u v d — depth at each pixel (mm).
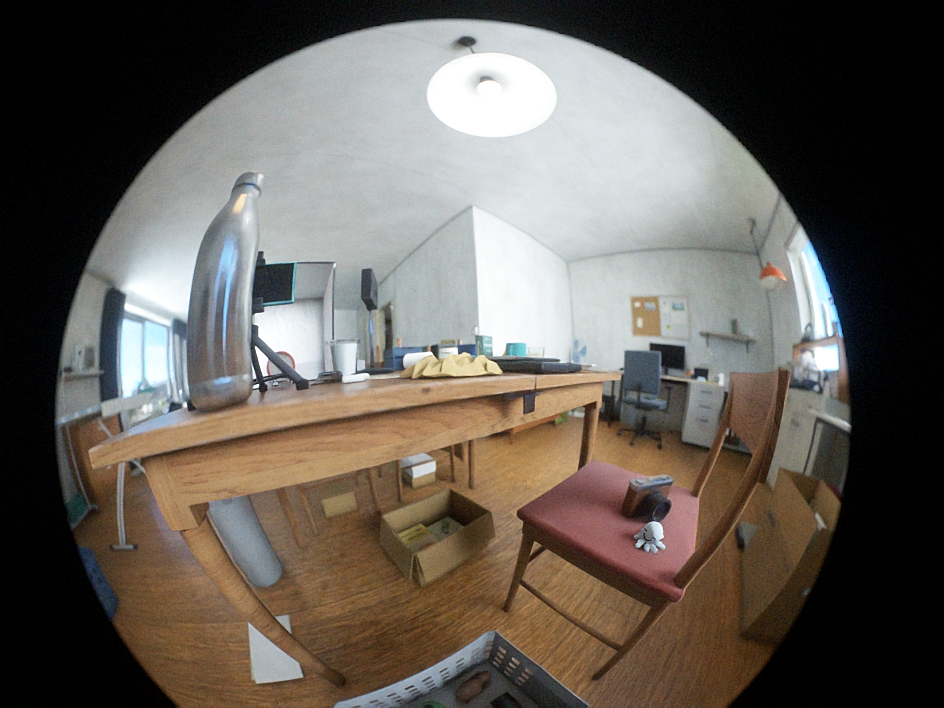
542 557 795
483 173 1236
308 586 609
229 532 463
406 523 916
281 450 194
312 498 1232
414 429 288
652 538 266
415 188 1440
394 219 1961
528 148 842
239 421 127
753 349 944
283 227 1497
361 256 2794
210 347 119
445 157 1030
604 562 285
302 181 938
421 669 368
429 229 2277
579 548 331
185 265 1022
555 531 383
